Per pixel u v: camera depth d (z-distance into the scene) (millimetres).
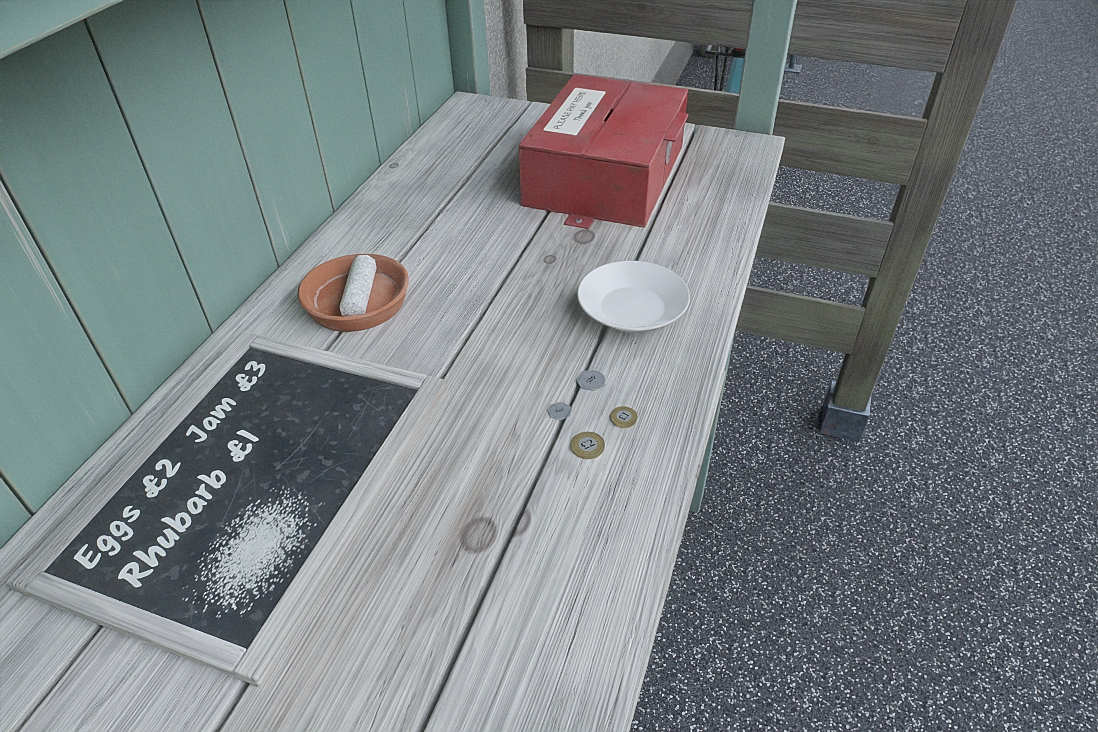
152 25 613
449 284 809
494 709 487
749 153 1002
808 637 1426
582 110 920
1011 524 1597
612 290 783
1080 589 1484
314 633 527
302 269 832
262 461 628
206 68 678
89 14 324
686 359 720
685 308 735
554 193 889
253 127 754
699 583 1512
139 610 527
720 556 1555
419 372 713
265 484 611
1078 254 2285
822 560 1544
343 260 809
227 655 503
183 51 649
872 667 1381
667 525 587
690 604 1479
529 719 483
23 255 550
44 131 545
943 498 1648
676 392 689
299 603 530
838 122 1307
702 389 691
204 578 550
